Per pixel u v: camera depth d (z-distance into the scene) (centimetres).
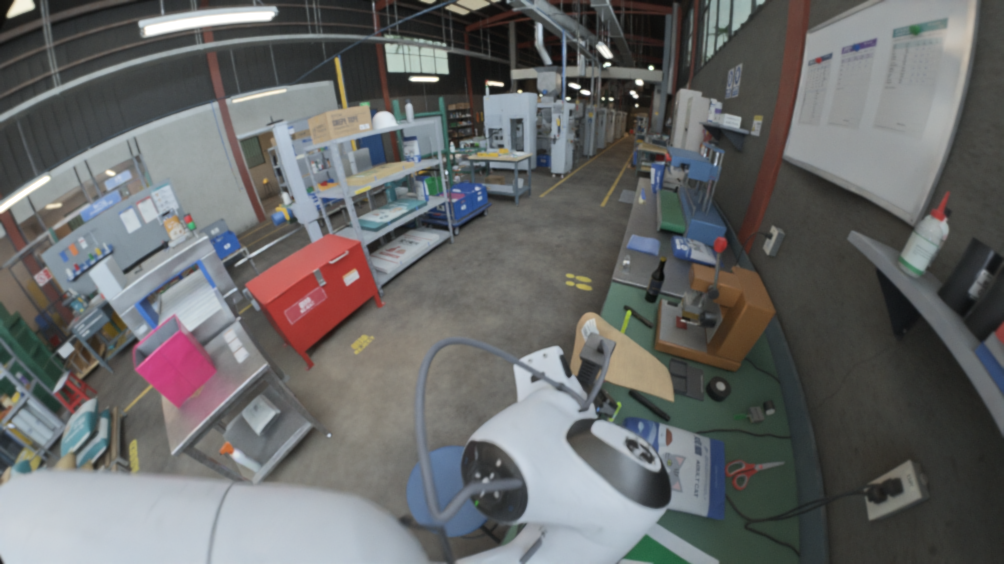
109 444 66.2
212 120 322.7
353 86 601.2
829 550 21.0
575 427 21.1
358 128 178.2
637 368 46.4
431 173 626.4
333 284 178.1
